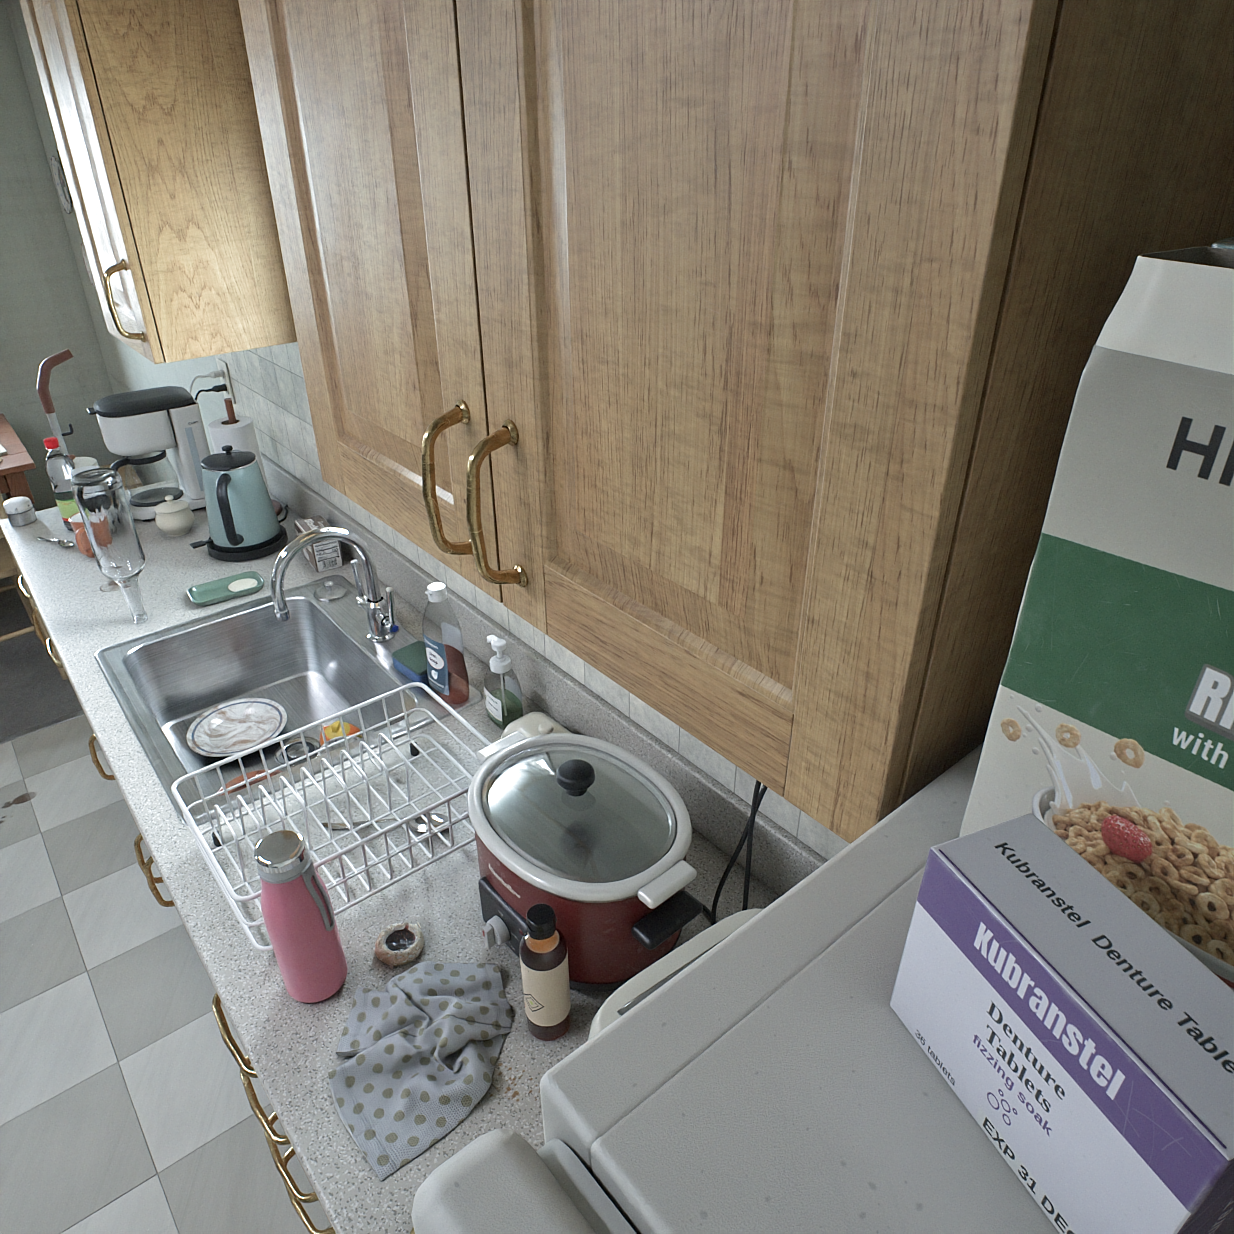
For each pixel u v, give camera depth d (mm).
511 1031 953
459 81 584
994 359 380
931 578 426
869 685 475
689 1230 292
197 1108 1777
